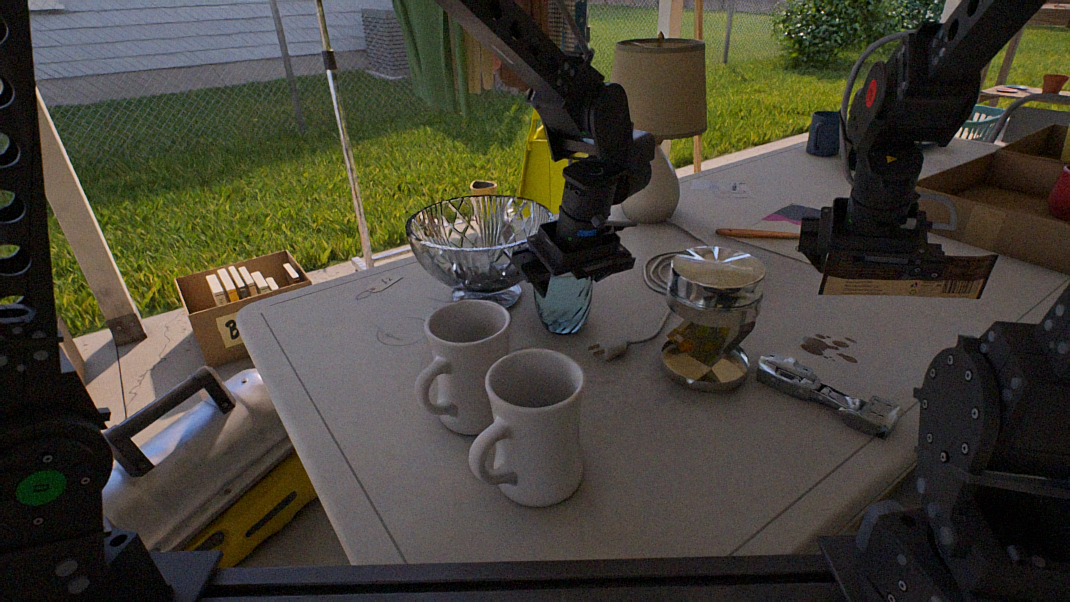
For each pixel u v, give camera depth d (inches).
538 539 19.77
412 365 28.66
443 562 19.08
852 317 31.60
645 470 22.36
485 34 18.43
